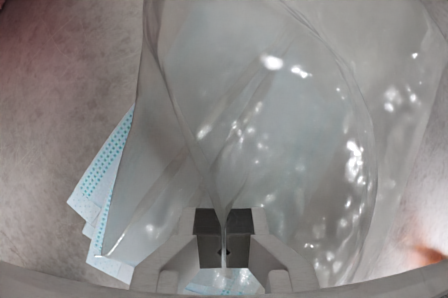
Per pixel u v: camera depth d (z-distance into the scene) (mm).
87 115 151
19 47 141
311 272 73
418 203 173
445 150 172
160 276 72
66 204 154
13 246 153
